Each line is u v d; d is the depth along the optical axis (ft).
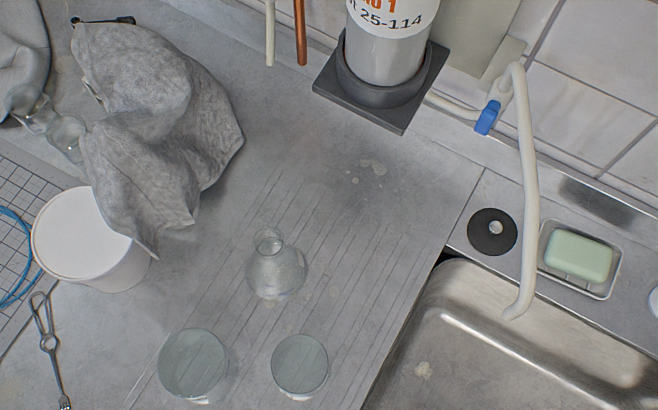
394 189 3.194
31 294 2.952
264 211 3.138
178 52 2.889
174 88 2.764
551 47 2.336
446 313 3.790
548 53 2.370
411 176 3.219
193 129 2.967
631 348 2.995
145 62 2.744
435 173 3.227
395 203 3.170
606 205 2.979
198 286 3.012
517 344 3.709
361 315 2.982
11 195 3.115
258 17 3.143
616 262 3.076
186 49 3.412
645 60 2.168
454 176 3.225
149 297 2.990
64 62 3.366
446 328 3.781
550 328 3.302
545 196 3.190
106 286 2.815
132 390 2.852
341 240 3.102
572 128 2.687
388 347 2.946
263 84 3.360
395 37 2.073
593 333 3.072
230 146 3.154
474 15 2.331
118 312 2.964
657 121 2.402
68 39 3.409
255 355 2.912
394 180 3.209
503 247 3.090
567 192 3.052
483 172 3.239
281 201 3.157
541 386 3.695
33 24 3.375
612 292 3.059
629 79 2.280
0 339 2.901
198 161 2.908
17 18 3.397
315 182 3.194
